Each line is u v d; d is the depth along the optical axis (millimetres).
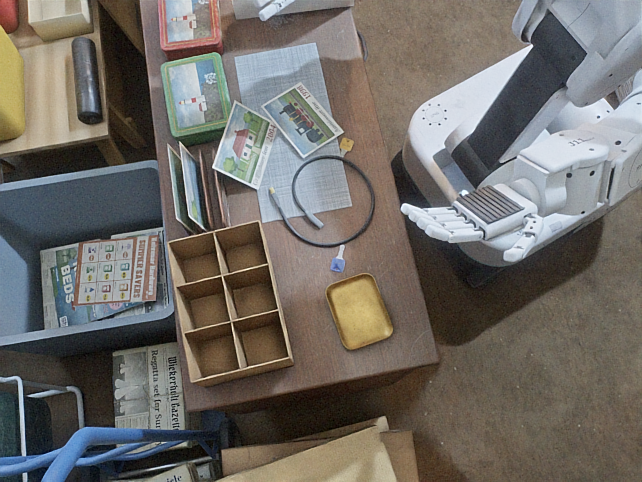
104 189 1538
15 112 1362
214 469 1465
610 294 1791
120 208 1655
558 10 1013
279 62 1175
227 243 1022
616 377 1713
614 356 1732
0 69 1315
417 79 2054
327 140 1112
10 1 1469
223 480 952
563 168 717
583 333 1756
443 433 1680
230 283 984
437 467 1652
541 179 727
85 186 1507
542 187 731
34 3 1477
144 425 1519
